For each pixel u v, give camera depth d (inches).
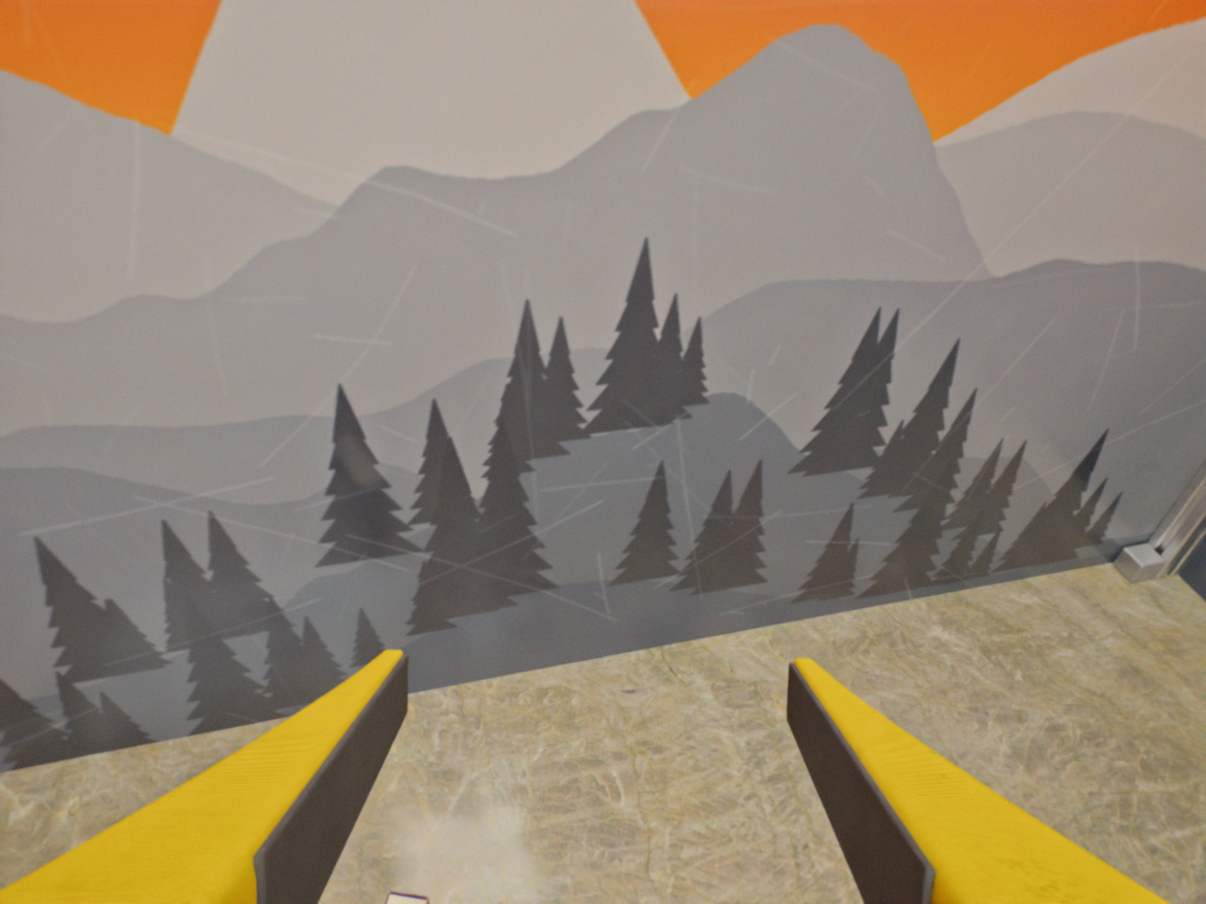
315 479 21.07
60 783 24.98
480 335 19.59
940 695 29.16
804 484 26.21
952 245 21.54
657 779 26.16
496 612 26.34
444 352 19.64
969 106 19.05
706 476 24.79
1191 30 19.30
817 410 24.20
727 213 19.20
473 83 15.94
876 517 28.33
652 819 25.18
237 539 21.68
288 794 4.31
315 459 20.67
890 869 4.23
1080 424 27.90
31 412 17.94
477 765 26.15
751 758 26.89
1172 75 19.95
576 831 24.77
